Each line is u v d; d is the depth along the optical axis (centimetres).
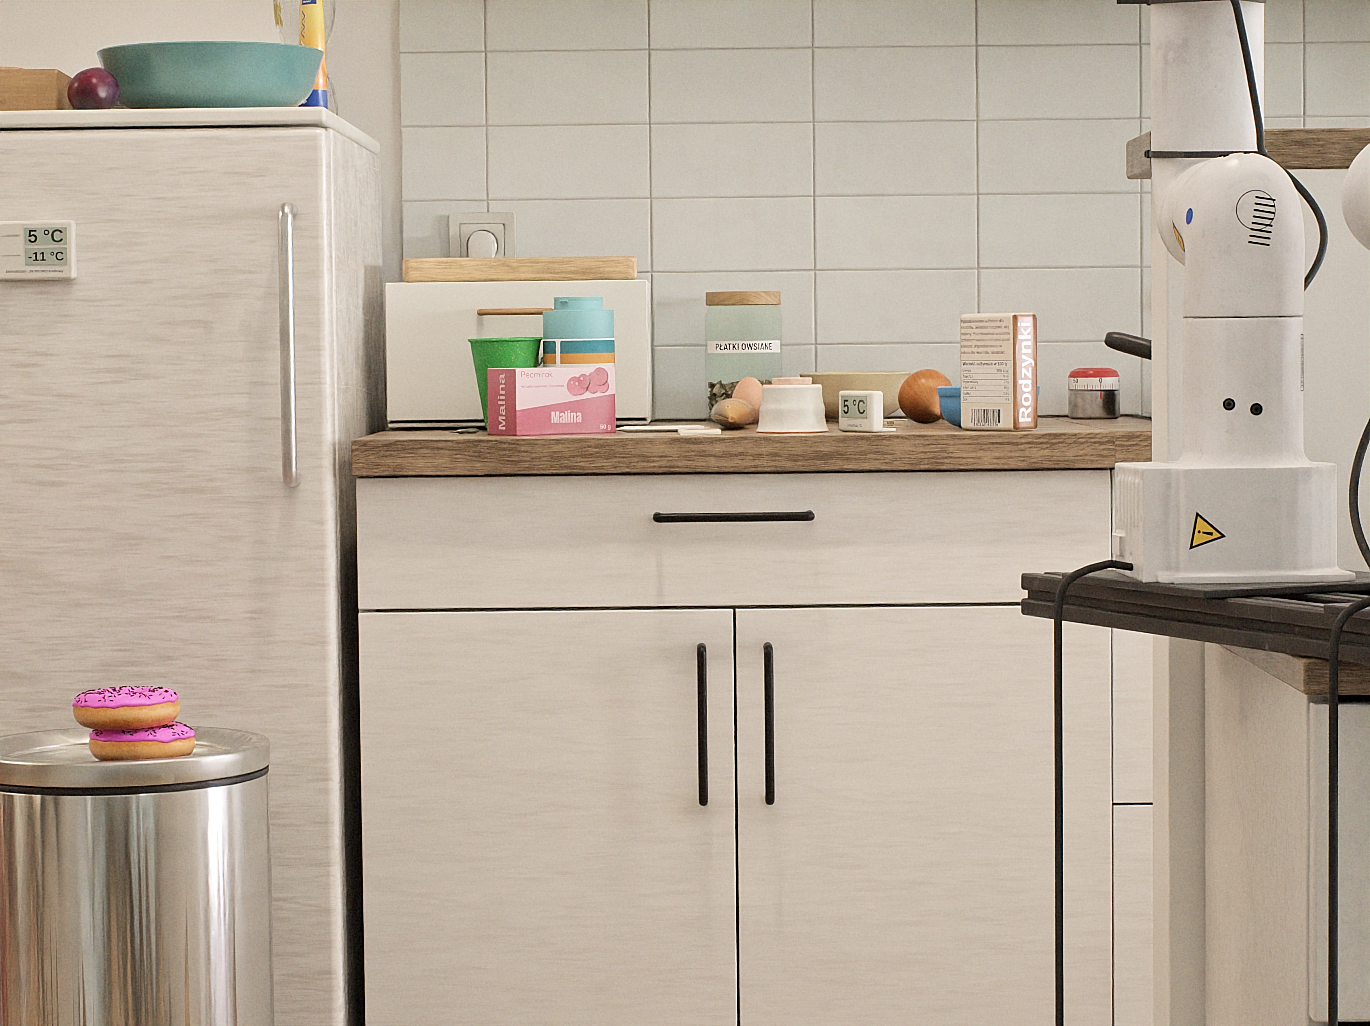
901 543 332.7
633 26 388.9
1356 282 232.3
